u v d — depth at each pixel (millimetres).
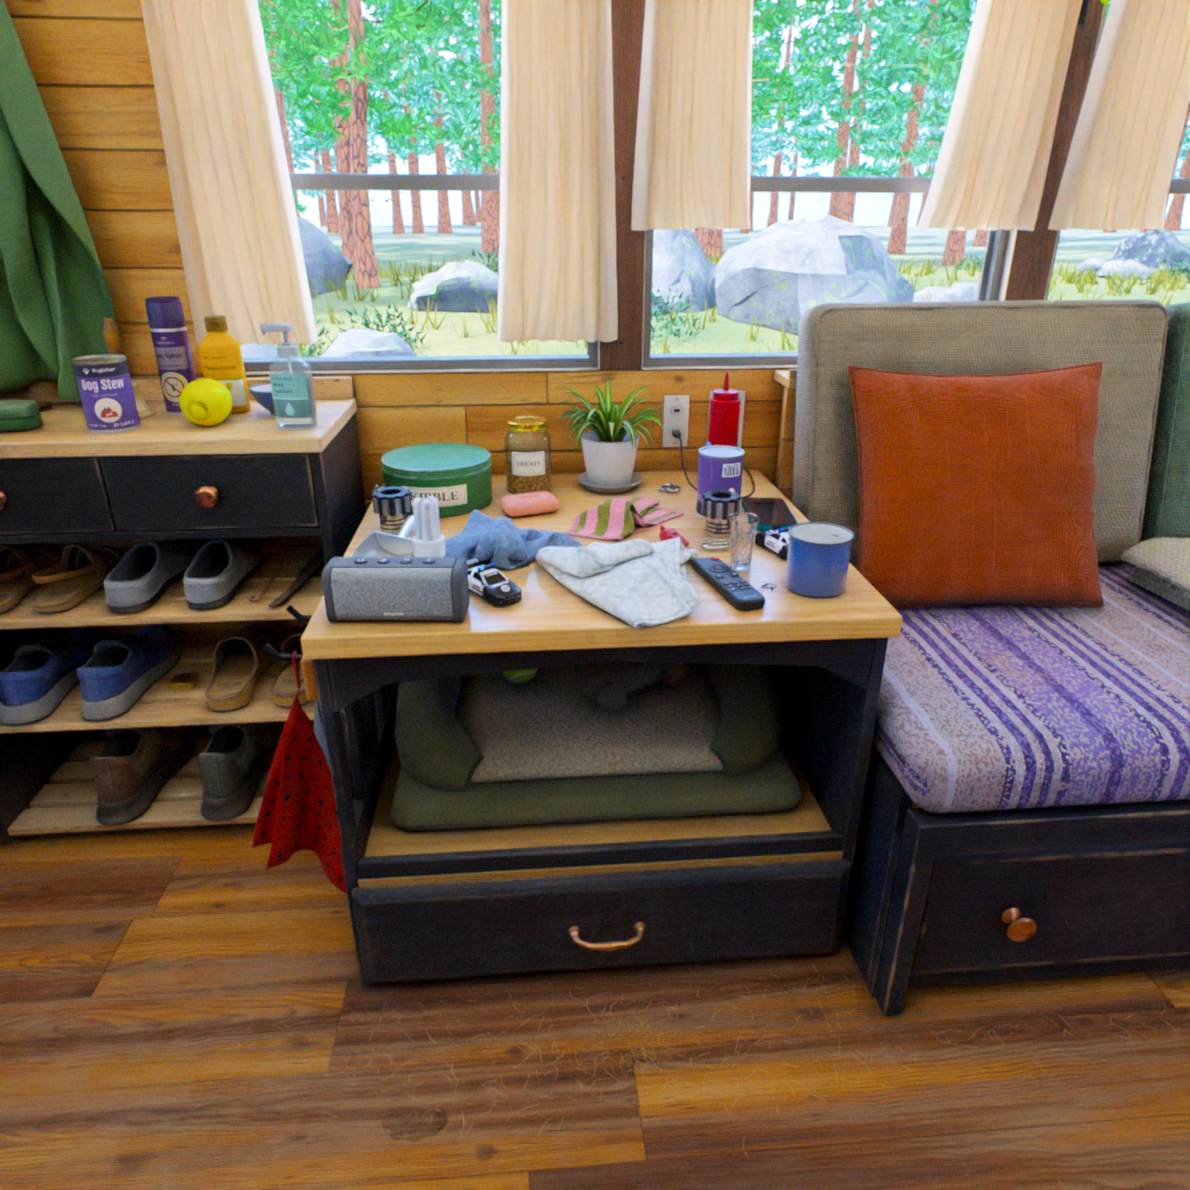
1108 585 1498
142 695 1539
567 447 1650
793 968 1292
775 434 1675
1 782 1522
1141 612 1397
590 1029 1194
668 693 1470
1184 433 1510
